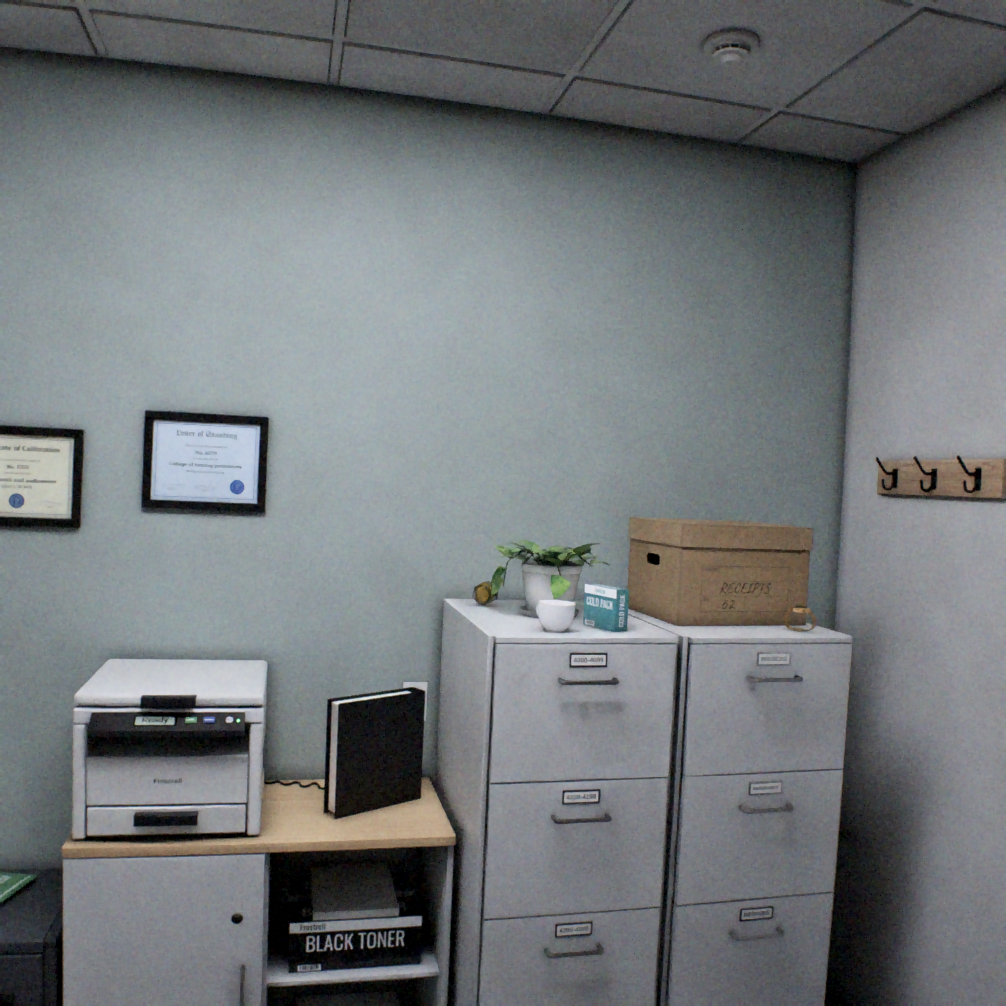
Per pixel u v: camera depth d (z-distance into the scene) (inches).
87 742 78.30
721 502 109.01
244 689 82.50
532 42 84.76
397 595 100.31
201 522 95.23
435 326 100.30
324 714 98.87
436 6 78.79
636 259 105.49
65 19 82.64
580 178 103.60
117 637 93.62
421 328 99.95
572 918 80.15
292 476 97.26
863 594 107.74
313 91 96.36
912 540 99.44
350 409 98.46
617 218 104.79
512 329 102.33
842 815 109.49
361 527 99.15
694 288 107.30
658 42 83.51
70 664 92.61
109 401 92.68
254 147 95.15
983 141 90.19
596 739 80.08
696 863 82.79
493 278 101.63
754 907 84.38
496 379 102.10
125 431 93.15
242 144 94.86
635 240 105.39
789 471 111.01
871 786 104.31
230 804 81.01
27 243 90.28
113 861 77.62
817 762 85.38
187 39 86.45
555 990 80.01
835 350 111.97
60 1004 79.58
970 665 89.79
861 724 106.85
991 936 84.59
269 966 86.23
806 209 110.44
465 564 101.97
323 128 96.75
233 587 96.21
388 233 98.76
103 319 92.27
